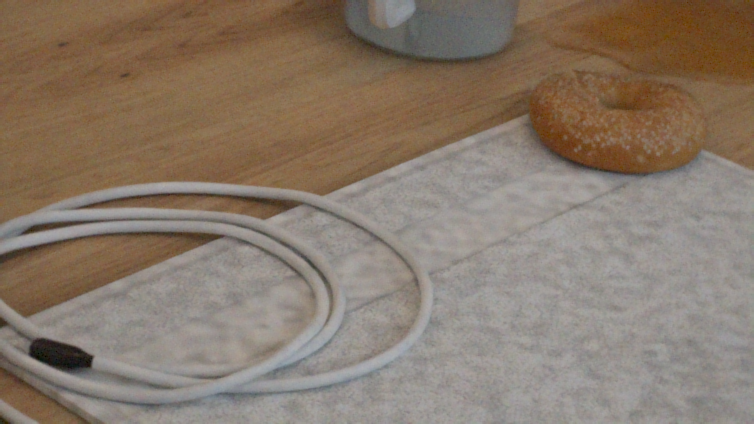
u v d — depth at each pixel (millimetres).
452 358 923
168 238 997
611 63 1225
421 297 959
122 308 931
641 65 1227
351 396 889
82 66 1149
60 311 923
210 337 918
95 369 880
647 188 1083
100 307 930
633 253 1022
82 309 927
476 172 1079
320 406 880
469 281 982
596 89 1129
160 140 1083
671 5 1309
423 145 1109
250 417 868
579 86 1118
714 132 1159
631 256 1019
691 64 1234
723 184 1096
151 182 1043
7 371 886
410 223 1025
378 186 1055
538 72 1204
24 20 1193
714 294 996
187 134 1092
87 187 1032
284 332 927
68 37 1179
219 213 1006
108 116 1100
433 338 936
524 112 1156
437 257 999
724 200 1080
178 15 1221
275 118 1118
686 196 1080
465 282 981
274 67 1173
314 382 888
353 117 1129
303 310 945
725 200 1080
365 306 953
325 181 1063
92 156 1060
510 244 1017
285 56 1187
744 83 1219
